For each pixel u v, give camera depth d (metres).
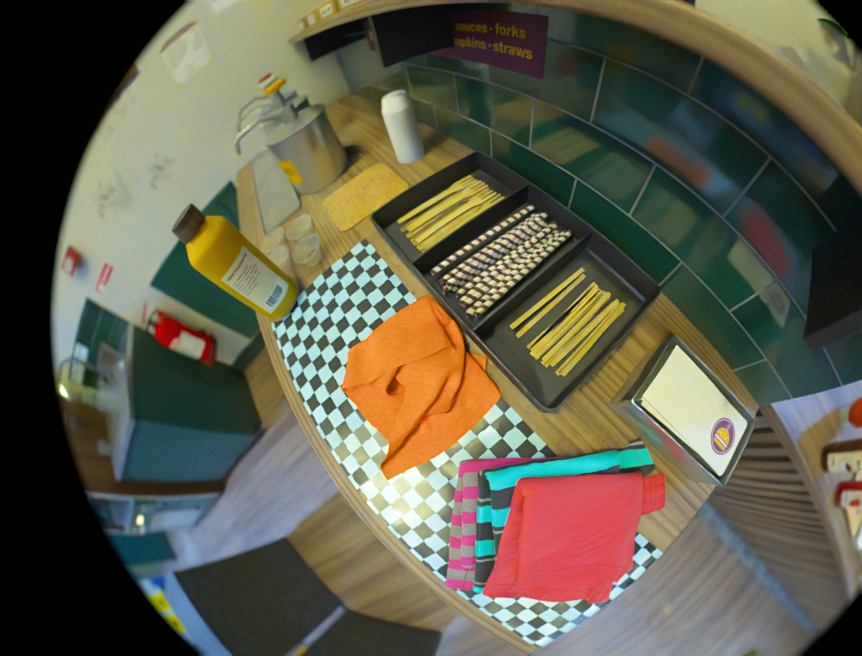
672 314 0.378
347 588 0.818
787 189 0.136
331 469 0.299
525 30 0.209
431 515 0.283
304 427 0.319
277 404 1.187
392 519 0.278
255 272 0.286
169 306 0.606
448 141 0.532
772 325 0.235
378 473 0.301
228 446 0.851
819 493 0.223
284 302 0.358
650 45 0.140
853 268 0.074
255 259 0.283
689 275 0.323
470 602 0.232
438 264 0.405
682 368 0.279
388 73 0.476
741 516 0.666
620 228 0.377
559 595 0.226
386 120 0.399
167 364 0.595
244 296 0.286
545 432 0.324
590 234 0.376
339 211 0.457
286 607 0.468
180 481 0.596
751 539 0.660
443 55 0.329
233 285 0.259
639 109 0.213
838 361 0.150
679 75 0.147
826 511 0.196
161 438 0.425
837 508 0.183
